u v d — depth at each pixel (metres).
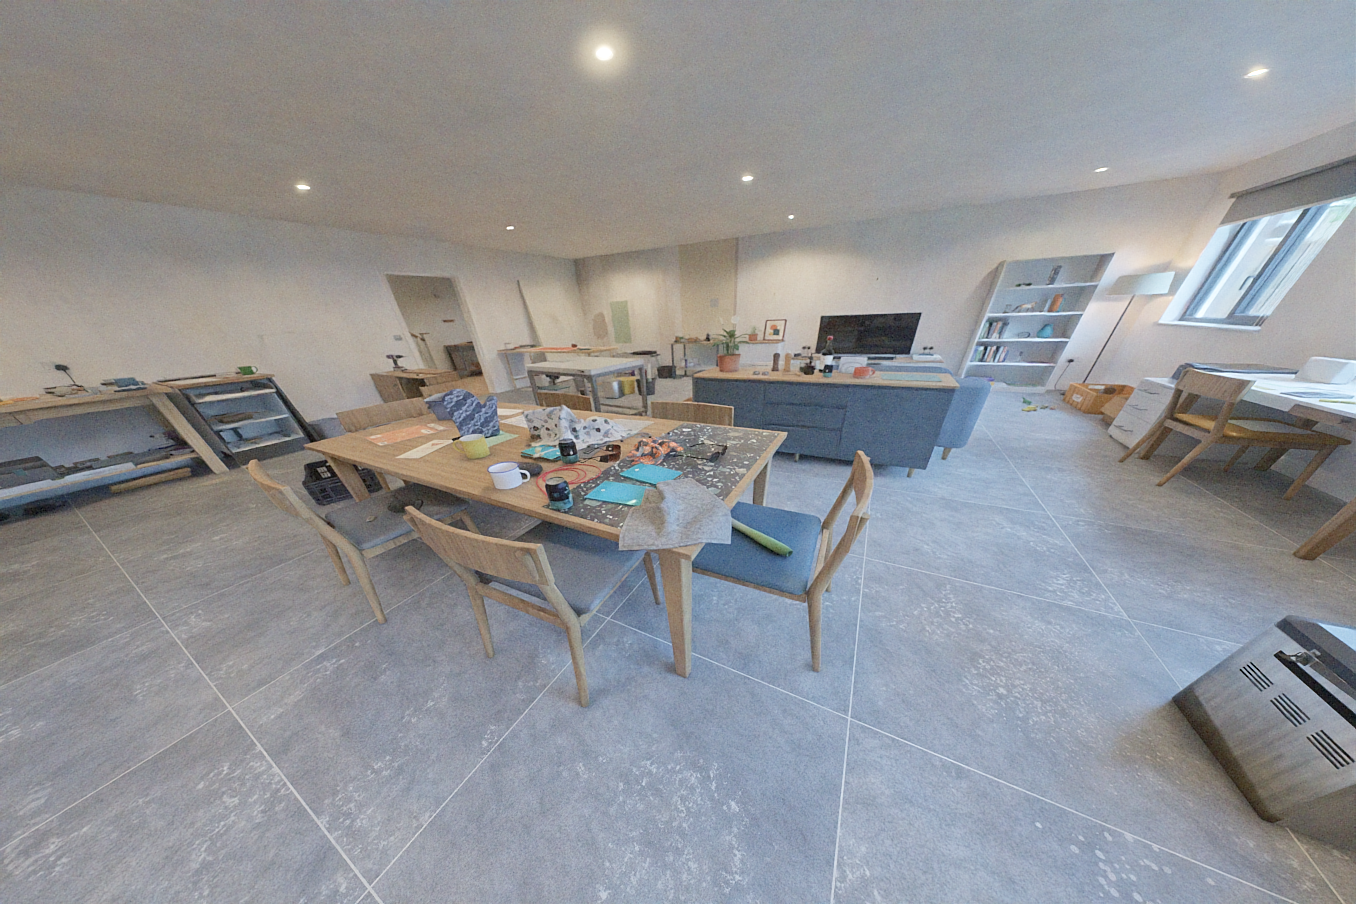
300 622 1.405
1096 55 1.530
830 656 1.174
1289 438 1.791
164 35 1.213
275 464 3.063
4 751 1.008
